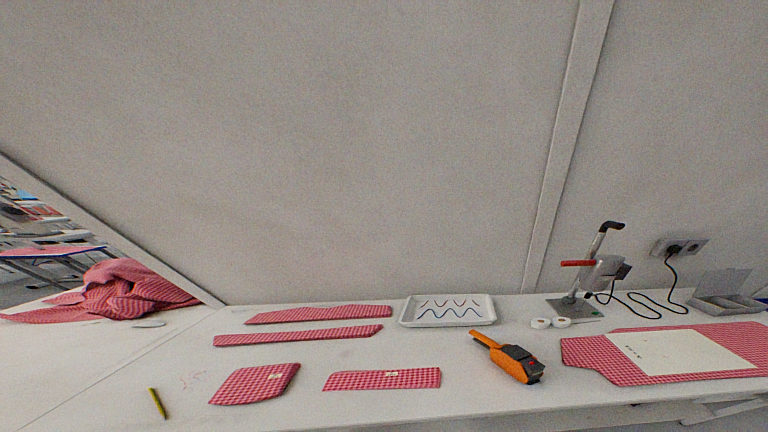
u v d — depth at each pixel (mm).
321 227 714
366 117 512
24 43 394
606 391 542
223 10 385
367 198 655
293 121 507
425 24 416
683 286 1133
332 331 730
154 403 500
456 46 440
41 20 378
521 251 862
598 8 414
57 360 735
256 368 588
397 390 541
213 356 642
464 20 416
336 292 951
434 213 710
